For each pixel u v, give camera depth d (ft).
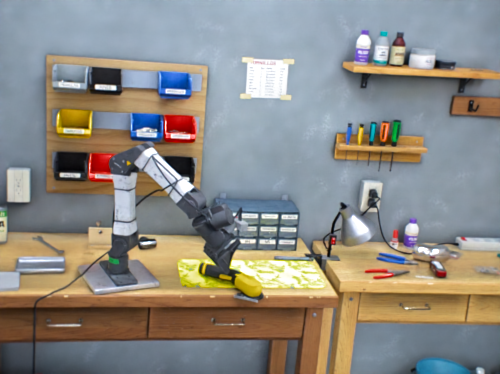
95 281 7.700
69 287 7.648
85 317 7.715
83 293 7.536
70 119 8.661
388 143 9.406
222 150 9.143
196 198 7.349
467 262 9.372
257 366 10.091
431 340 10.392
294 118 9.168
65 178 8.470
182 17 8.615
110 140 8.839
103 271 7.960
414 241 9.617
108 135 8.818
